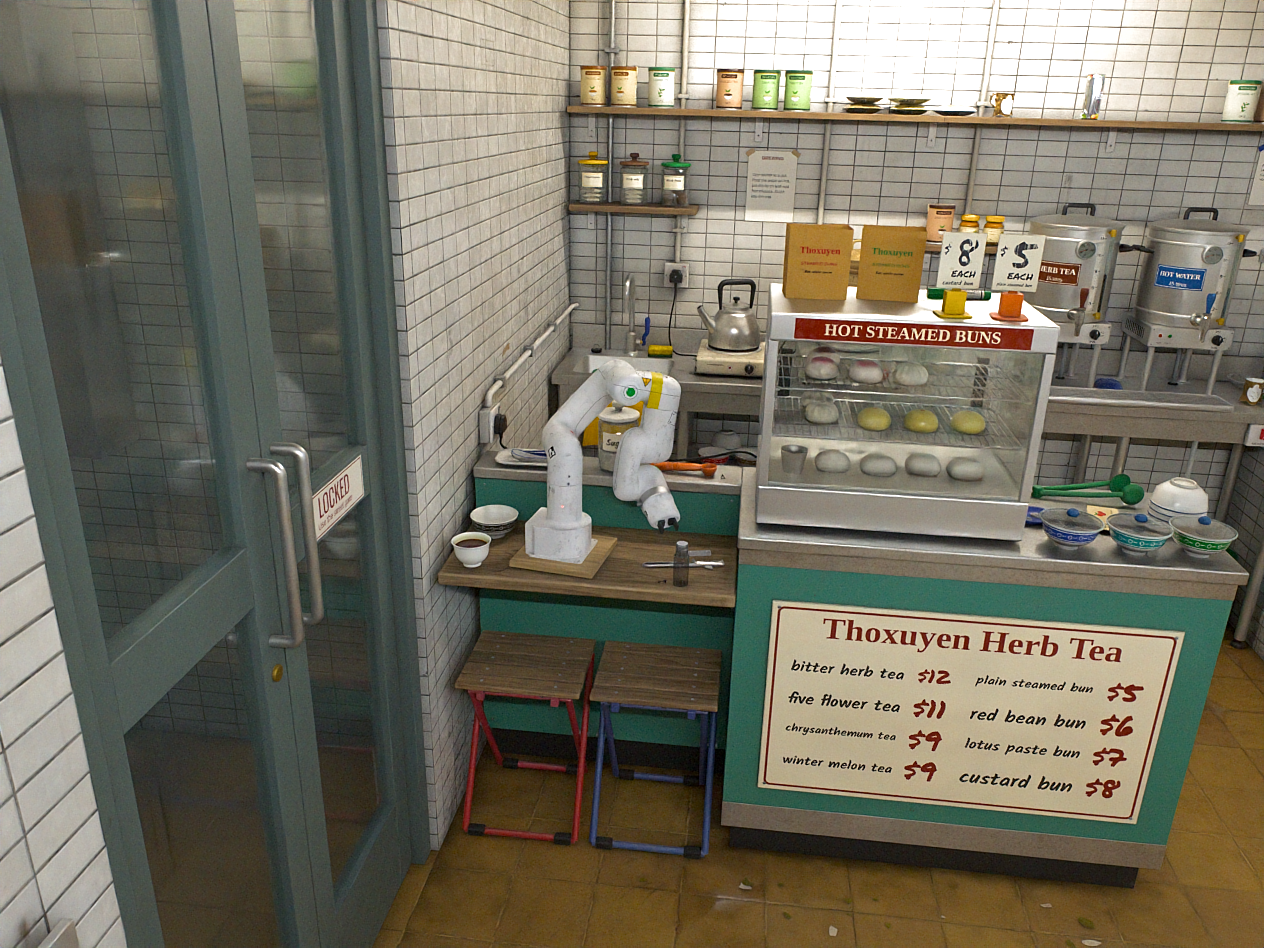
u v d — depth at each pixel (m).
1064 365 3.417
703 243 3.521
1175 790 2.182
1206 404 3.092
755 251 3.509
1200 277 3.072
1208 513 3.649
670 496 2.215
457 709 2.478
